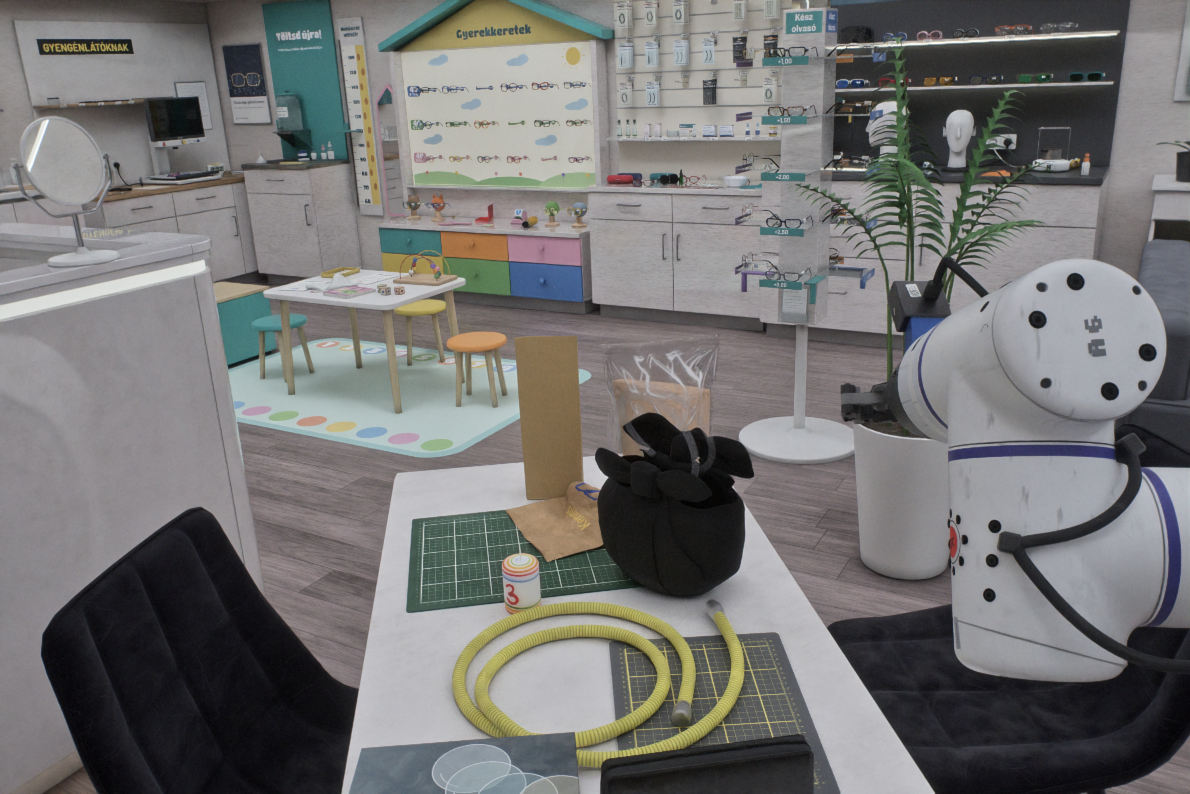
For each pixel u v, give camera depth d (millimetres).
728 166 5669
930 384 677
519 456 3870
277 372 5130
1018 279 588
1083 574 573
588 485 1577
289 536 3275
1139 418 2492
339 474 3771
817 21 3314
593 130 6001
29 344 1914
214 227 7046
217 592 1488
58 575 2028
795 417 3858
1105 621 573
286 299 4489
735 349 5186
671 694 1141
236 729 1453
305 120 7190
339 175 7052
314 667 1603
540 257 6035
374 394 4704
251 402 4665
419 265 6541
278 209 7045
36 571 1985
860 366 4809
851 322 5088
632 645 1241
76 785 2144
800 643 1235
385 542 1552
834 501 3357
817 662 1194
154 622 1344
